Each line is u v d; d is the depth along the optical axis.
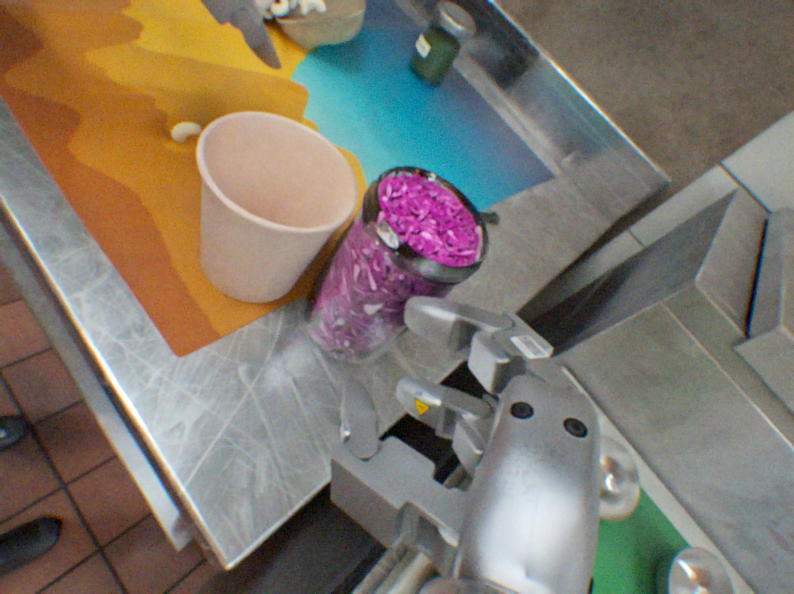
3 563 0.766
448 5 0.570
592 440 0.138
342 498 0.165
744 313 0.344
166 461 0.234
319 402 0.293
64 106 0.321
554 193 0.642
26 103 0.307
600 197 0.684
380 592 0.254
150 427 0.239
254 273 0.270
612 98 0.650
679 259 0.435
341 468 0.157
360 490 0.154
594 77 0.655
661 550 0.350
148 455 0.244
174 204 0.321
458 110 0.635
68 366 0.797
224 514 0.234
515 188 0.590
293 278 0.297
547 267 0.523
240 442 0.257
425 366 0.353
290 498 0.253
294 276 0.294
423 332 0.221
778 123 0.543
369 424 0.175
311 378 0.300
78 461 0.926
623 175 0.649
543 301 0.871
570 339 0.464
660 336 0.362
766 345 0.307
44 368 0.985
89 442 0.953
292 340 0.309
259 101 0.431
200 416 0.254
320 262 0.357
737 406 0.343
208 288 0.298
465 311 0.210
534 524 0.120
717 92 0.567
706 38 0.554
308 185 0.307
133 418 0.238
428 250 0.237
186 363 0.266
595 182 0.680
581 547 0.118
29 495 0.861
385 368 0.334
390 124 0.525
